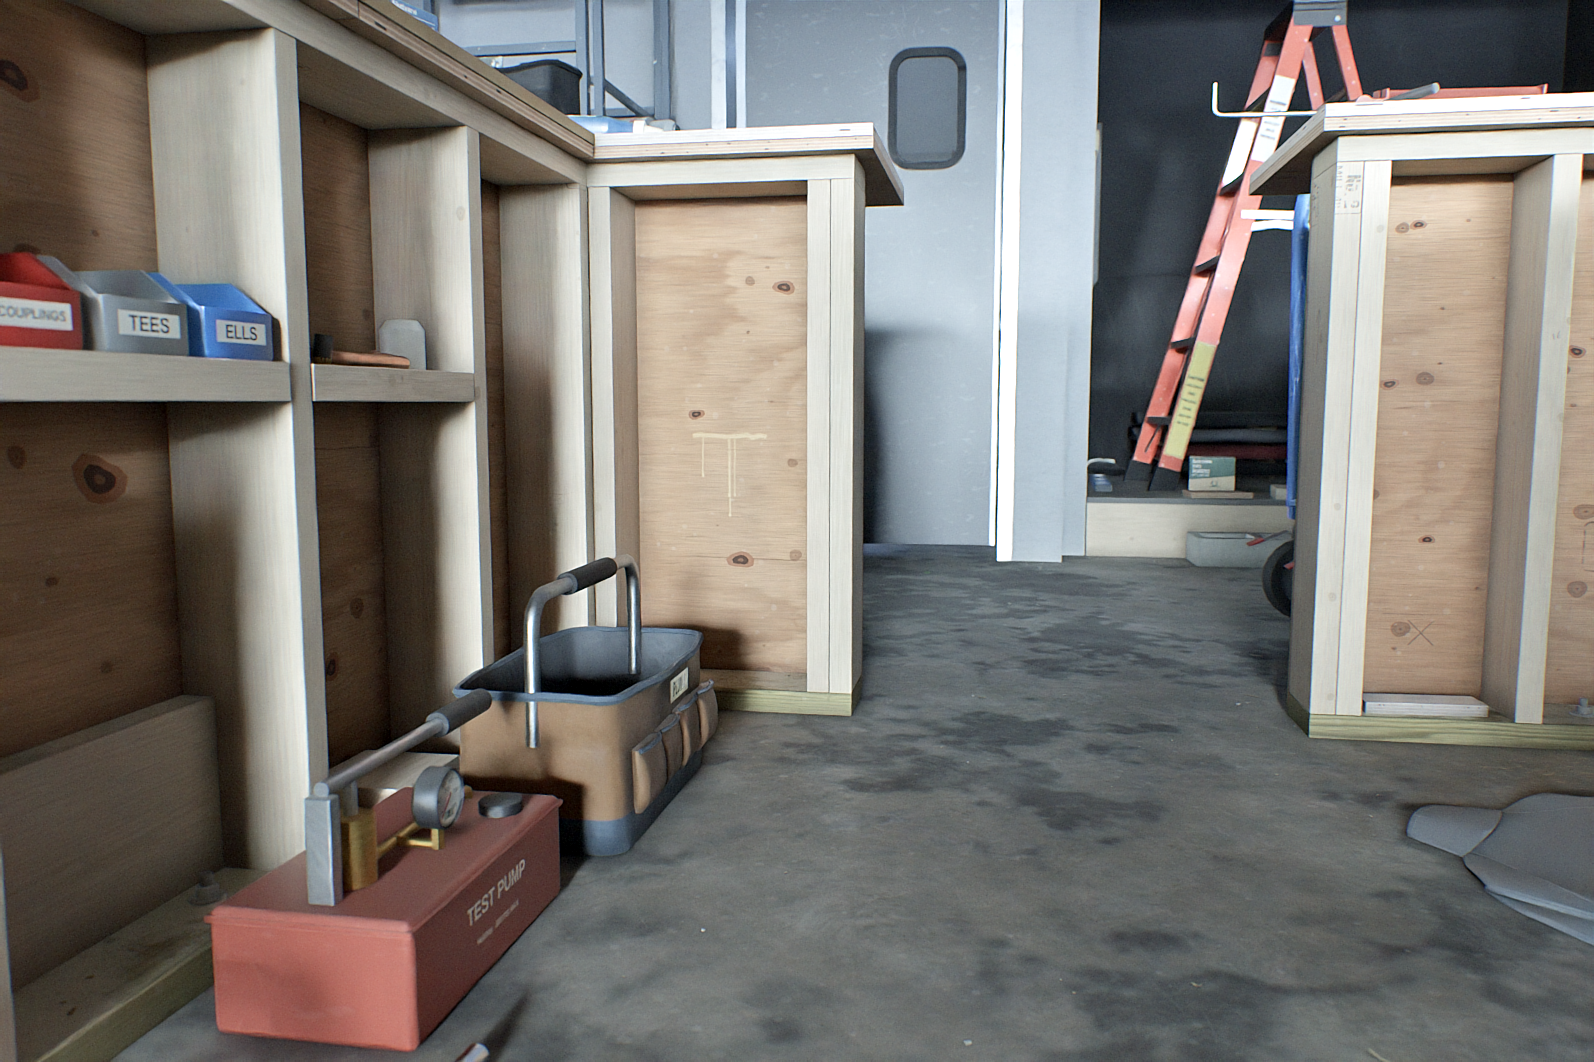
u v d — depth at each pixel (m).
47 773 0.998
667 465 2.124
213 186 1.149
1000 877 1.300
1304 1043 0.963
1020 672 2.288
